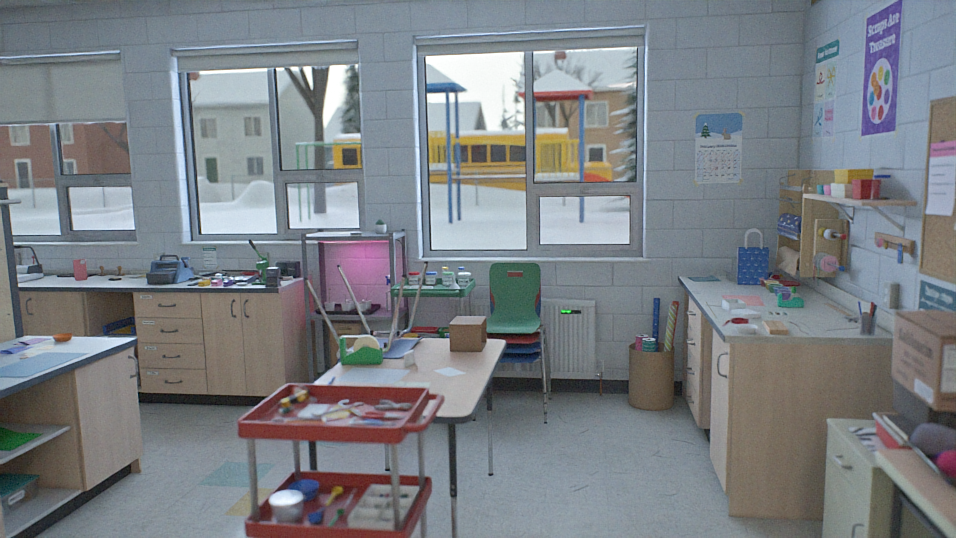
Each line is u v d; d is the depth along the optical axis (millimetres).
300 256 5448
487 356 3533
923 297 2994
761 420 3294
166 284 5107
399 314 5115
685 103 4872
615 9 4853
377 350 3412
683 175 4941
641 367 4834
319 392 2718
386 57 5132
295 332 5129
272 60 5337
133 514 3524
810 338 3209
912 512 2176
